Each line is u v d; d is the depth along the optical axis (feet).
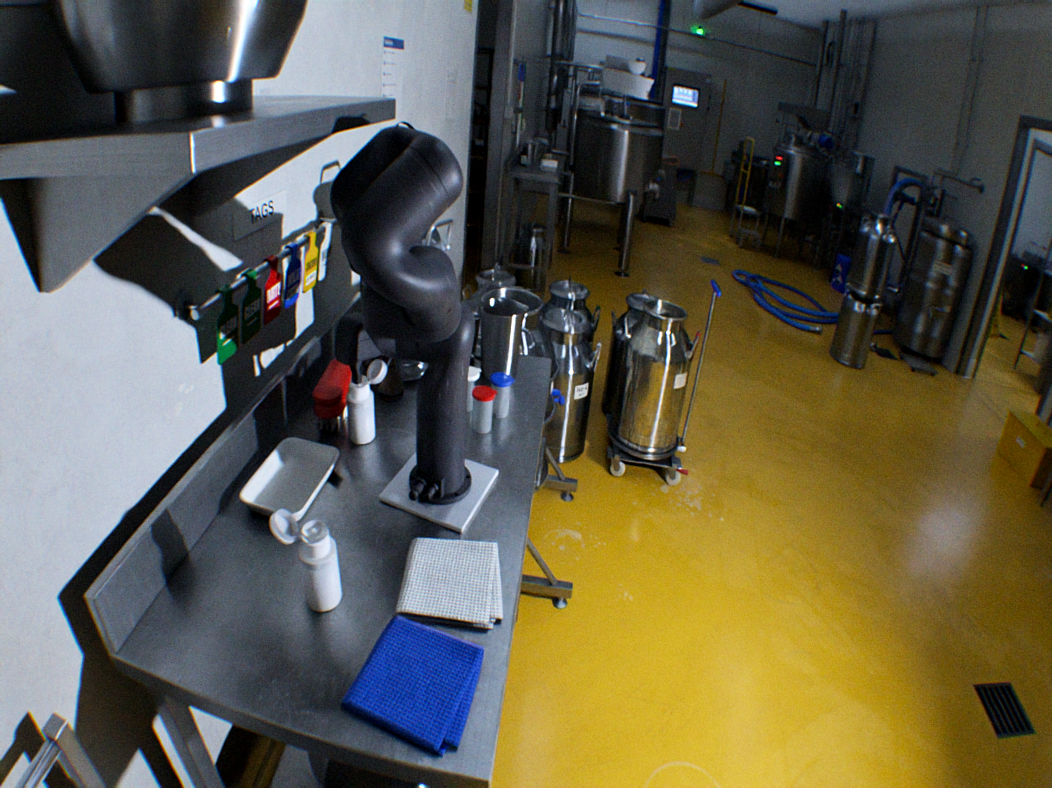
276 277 3.517
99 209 1.589
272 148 1.640
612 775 4.964
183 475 2.925
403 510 3.275
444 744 2.089
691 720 5.526
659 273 19.215
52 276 1.712
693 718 5.548
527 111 19.141
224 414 3.337
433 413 3.118
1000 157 13.180
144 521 2.377
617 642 6.367
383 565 2.891
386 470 3.569
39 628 1.796
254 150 1.535
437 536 3.132
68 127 1.576
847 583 7.399
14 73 1.413
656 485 9.050
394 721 2.120
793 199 22.906
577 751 5.161
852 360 14.261
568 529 7.964
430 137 2.115
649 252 21.468
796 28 28.082
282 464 3.436
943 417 12.502
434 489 3.259
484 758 2.078
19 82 1.447
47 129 1.591
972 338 14.724
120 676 2.349
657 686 5.880
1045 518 9.013
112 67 1.369
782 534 8.258
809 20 25.731
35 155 1.265
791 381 13.088
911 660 6.183
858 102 23.000
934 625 6.687
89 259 1.703
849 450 10.612
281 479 3.327
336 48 4.179
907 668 6.076
